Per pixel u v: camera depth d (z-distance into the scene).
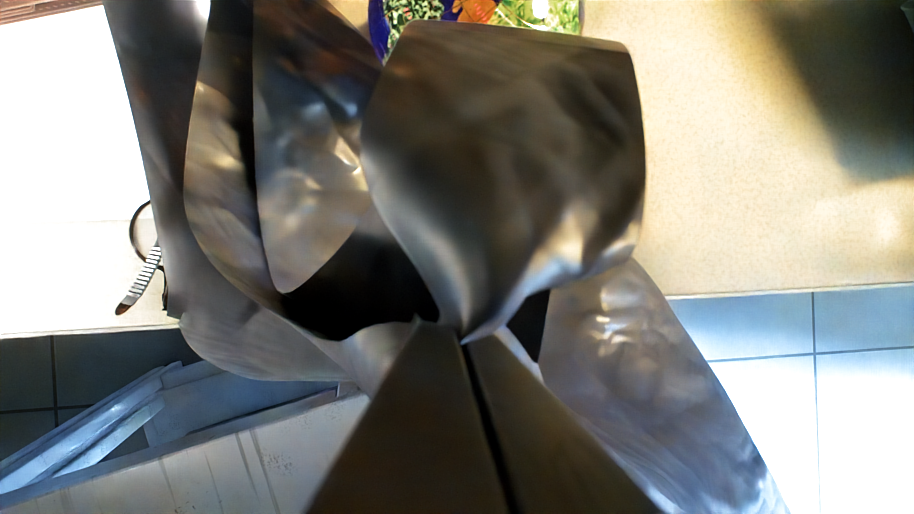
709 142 0.382
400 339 0.145
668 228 0.379
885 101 0.397
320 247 0.277
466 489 0.061
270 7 0.269
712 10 0.381
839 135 0.393
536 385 0.099
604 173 0.126
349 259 0.236
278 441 0.438
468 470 0.065
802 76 0.389
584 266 0.118
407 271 0.226
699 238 0.382
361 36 0.296
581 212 0.120
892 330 1.227
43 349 1.022
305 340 0.356
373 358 0.146
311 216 0.277
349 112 0.279
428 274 0.128
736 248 0.386
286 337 0.353
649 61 0.376
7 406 1.016
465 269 0.116
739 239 0.386
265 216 0.267
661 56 0.377
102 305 0.337
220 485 0.433
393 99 0.136
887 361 1.227
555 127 0.133
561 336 0.313
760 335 1.190
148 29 0.318
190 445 0.437
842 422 1.216
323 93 0.274
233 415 0.919
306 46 0.273
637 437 0.287
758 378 1.191
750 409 1.190
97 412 0.716
